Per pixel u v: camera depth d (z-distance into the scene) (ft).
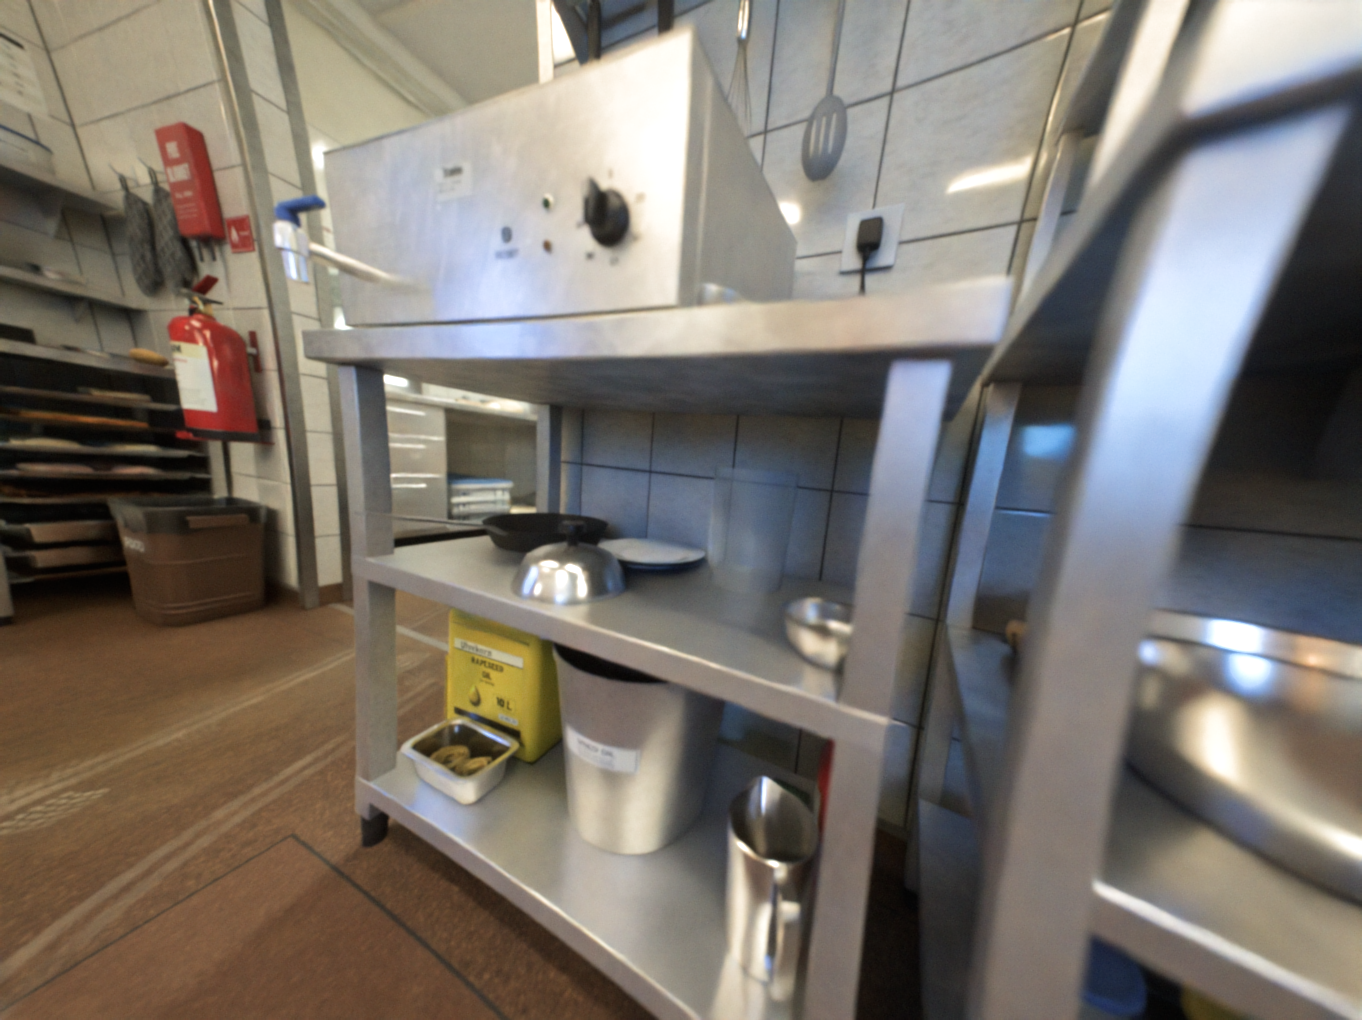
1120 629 0.697
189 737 3.400
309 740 3.375
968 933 1.726
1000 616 2.266
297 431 5.310
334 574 5.824
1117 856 0.930
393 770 2.554
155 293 6.133
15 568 5.469
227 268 5.337
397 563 2.208
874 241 2.238
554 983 2.011
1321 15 0.552
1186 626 1.446
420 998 1.962
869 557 1.151
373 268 2.024
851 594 2.315
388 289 2.031
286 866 2.477
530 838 2.176
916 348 0.986
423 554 2.404
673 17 2.704
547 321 1.449
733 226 1.675
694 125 1.358
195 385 4.915
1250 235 0.609
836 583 2.617
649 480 3.147
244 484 5.910
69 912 2.337
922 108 2.200
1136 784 1.152
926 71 2.184
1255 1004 0.797
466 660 2.731
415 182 1.863
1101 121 1.825
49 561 5.159
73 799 2.923
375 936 2.167
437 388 9.968
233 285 5.341
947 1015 1.488
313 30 7.870
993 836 0.879
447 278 1.855
